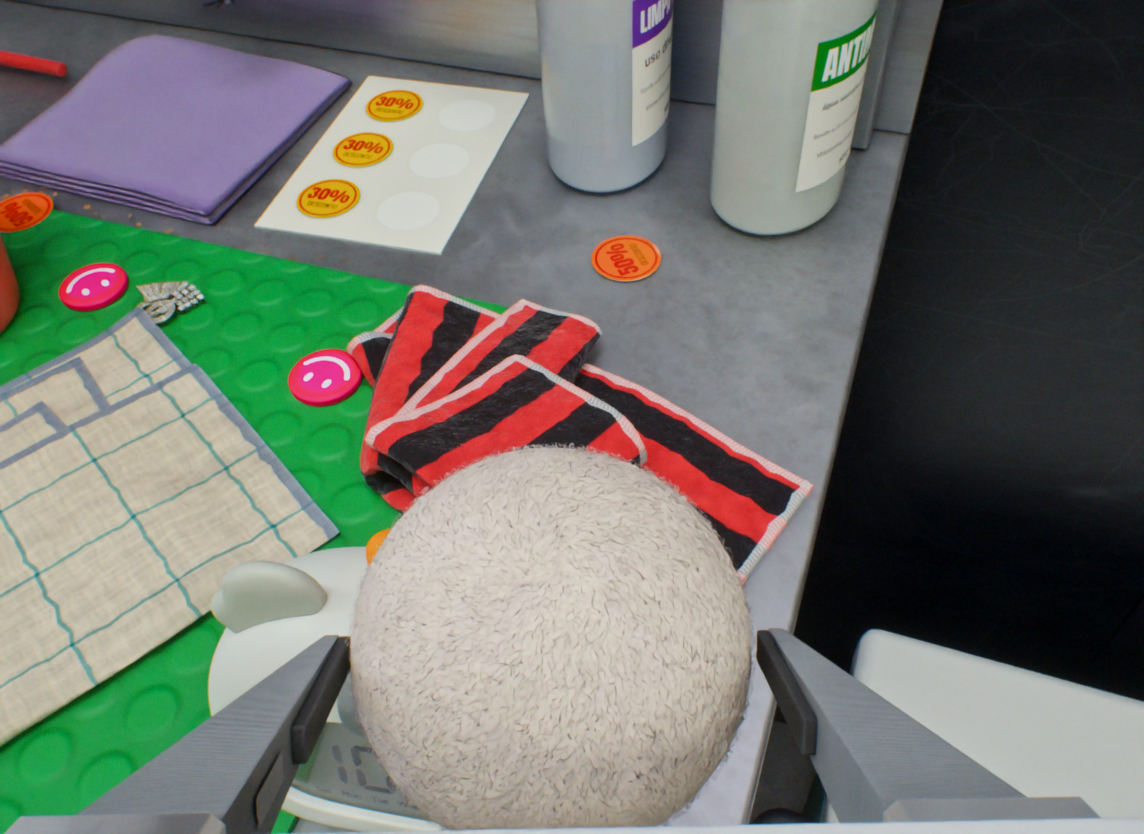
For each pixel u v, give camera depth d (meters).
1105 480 0.699
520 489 0.154
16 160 0.541
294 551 0.368
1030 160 0.544
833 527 0.846
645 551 0.149
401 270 0.483
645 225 0.497
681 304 0.458
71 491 0.391
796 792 1.097
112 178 0.523
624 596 0.143
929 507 0.784
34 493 0.391
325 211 0.513
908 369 0.686
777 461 0.395
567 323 0.429
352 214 0.512
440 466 0.348
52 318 0.466
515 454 0.167
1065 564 0.779
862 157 0.526
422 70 0.607
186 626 0.349
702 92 0.561
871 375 0.702
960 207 0.580
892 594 0.888
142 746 0.325
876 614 0.920
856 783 0.120
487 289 0.471
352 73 0.608
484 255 0.488
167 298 0.464
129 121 0.563
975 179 0.564
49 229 0.512
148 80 0.585
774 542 0.370
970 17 0.499
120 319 0.457
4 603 0.358
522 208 0.511
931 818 0.104
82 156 0.540
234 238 0.506
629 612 0.142
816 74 0.418
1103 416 0.658
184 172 0.524
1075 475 0.705
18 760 0.324
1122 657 0.841
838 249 0.478
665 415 0.409
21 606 0.357
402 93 0.586
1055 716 0.703
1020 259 0.592
